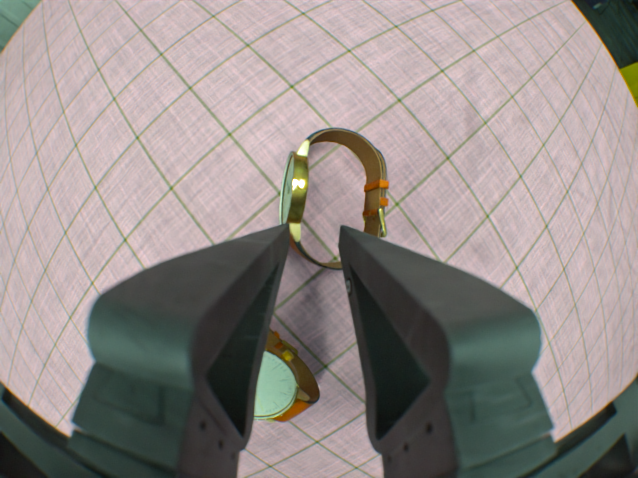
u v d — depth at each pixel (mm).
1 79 121
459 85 159
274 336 151
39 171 140
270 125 152
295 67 152
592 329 177
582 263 172
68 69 137
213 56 148
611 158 173
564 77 166
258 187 153
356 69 154
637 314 190
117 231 148
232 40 148
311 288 157
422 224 160
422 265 59
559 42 165
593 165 170
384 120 156
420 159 158
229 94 150
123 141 146
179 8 144
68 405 147
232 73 149
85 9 133
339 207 156
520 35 161
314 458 161
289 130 153
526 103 163
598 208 172
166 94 147
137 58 144
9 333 139
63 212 144
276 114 152
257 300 79
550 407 177
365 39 154
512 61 161
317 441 161
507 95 161
